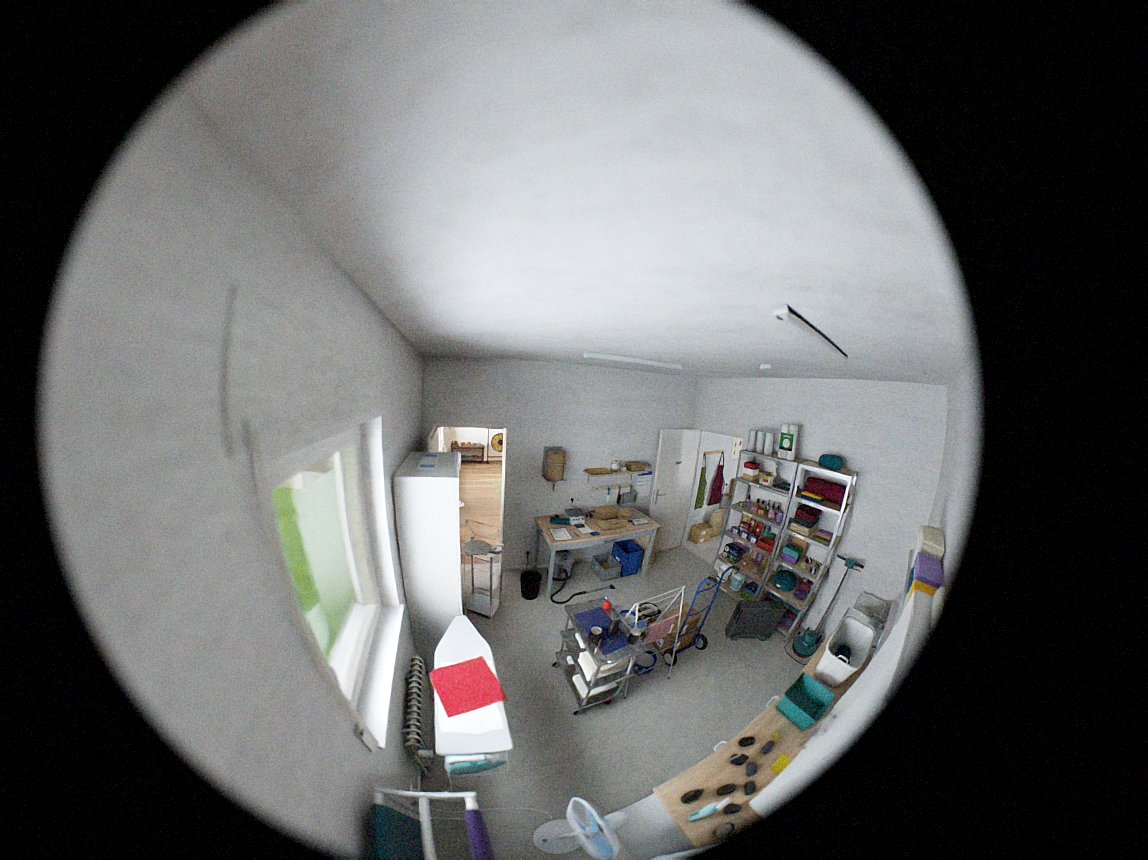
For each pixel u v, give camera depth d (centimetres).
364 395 109.3
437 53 12.9
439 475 174.6
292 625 40.6
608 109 21.4
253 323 36.1
